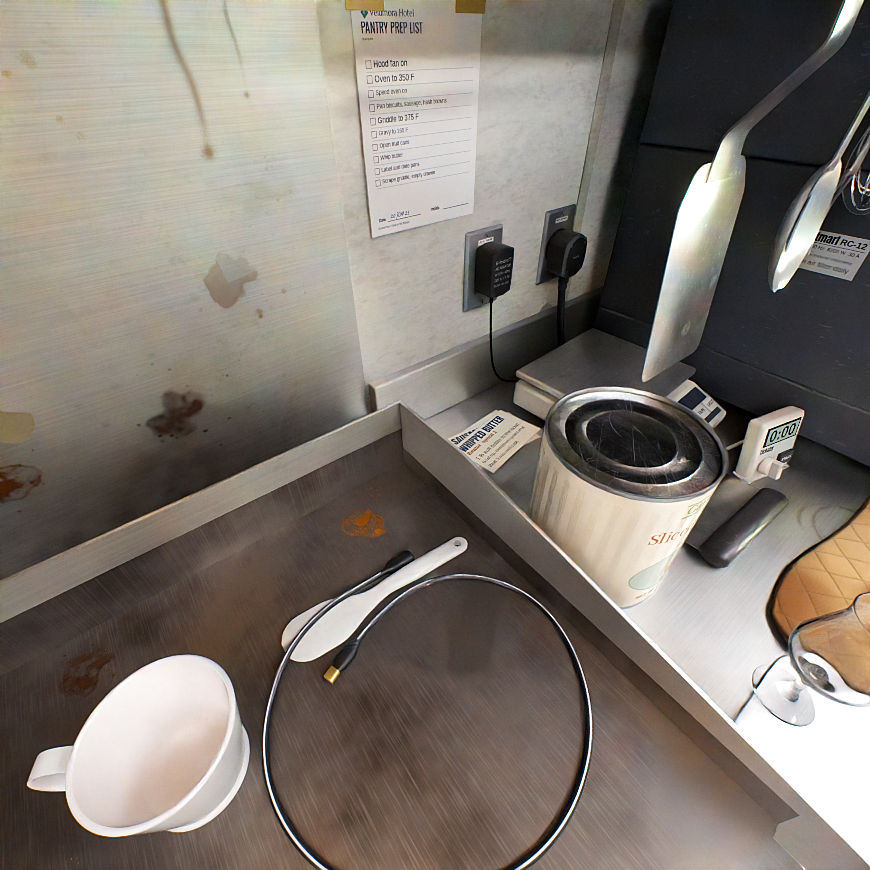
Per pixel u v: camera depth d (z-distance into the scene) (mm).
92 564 396
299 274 485
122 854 306
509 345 753
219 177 396
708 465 387
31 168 323
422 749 349
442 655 403
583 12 536
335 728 361
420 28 433
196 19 336
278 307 490
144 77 335
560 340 780
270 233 446
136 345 424
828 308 551
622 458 396
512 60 512
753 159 551
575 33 544
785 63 495
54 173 332
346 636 415
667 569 464
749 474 594
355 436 515
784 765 363
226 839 311
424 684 385
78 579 395
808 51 477
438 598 446
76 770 277
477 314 695
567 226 709
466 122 513
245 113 383
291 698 379
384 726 362
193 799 266
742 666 424
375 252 531
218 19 343
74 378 407
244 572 473
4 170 316
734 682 414
